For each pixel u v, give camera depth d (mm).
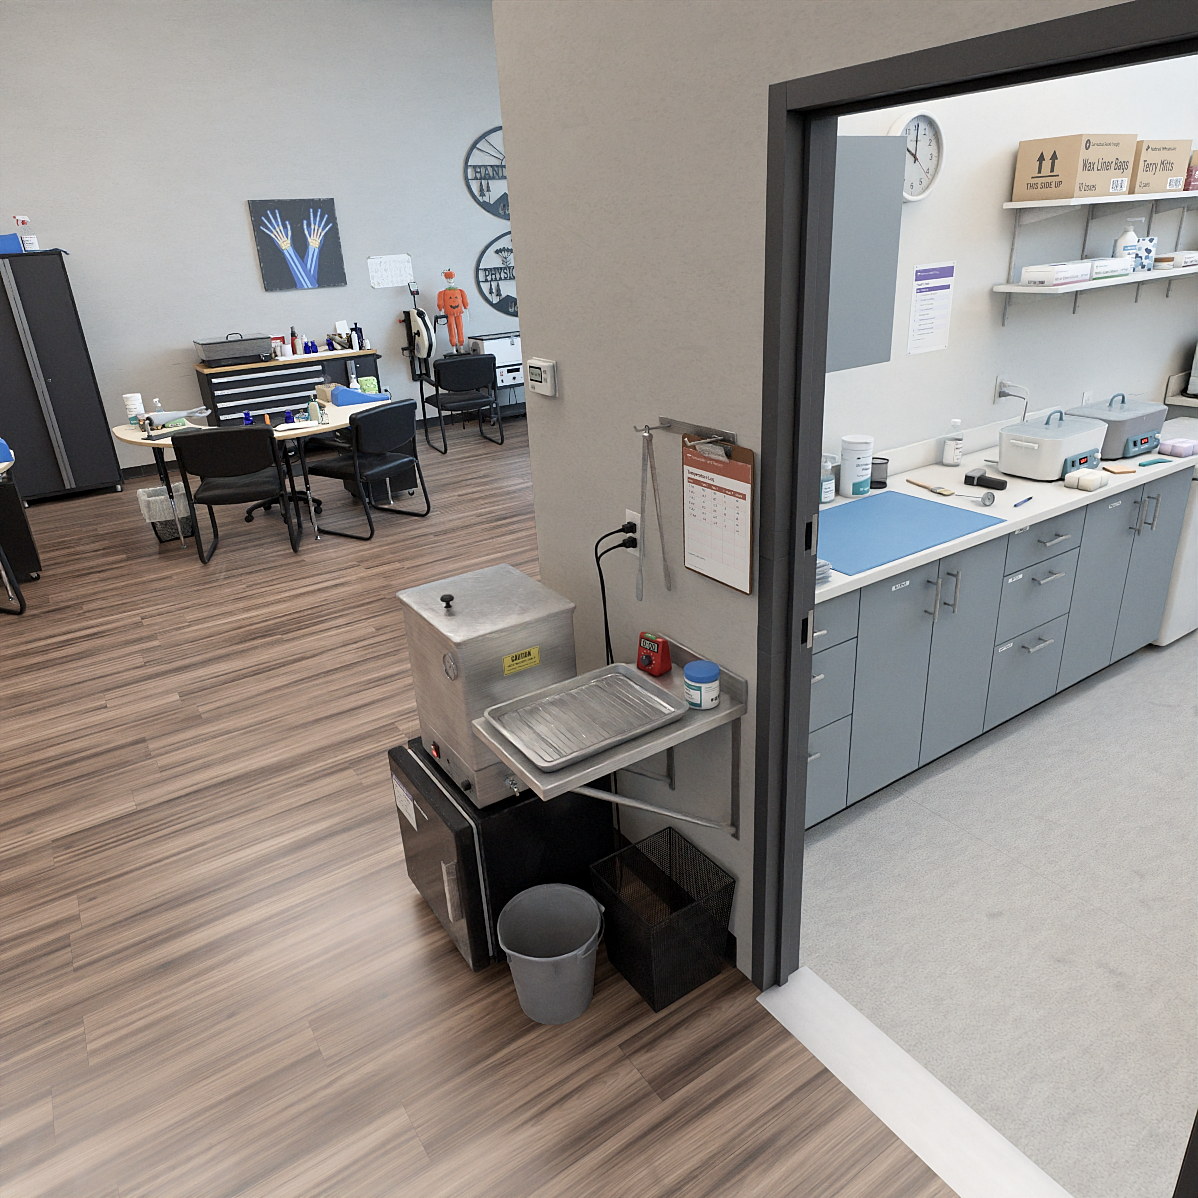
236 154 7370
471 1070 2078
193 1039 2203
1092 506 3065
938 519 2805
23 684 4074
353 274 8170
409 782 2354
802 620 1918
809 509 1800
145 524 6344
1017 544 2866
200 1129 1979
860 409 3139
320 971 2383
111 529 6271
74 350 6746
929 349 3249
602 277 2045
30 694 3977
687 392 1889
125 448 7548
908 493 3087
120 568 5491
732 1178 1816
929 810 2882
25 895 2731
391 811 3026
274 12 7230
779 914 2168
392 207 8190
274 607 4775
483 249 8795
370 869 2754
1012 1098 1948
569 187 2065
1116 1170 1796
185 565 5481
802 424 1697
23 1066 2159
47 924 2608
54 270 6534
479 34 8175
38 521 6552
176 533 5954
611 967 2342
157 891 2714
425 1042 2156
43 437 6800
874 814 2877
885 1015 2161
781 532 1774
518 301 2403
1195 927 2373
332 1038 2182
